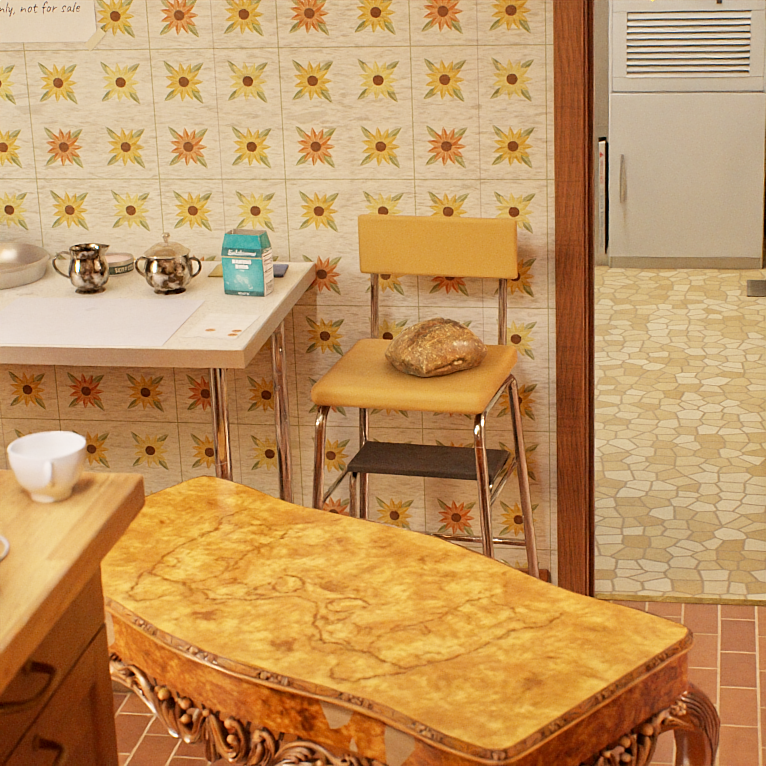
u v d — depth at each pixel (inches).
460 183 147.43
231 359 129.11
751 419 199.62
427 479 155.88
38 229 154.92
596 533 172.06
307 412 155.87
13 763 79.25
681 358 220.49
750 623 153.23
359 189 149.02
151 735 139.20
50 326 135.83
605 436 196.34
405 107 146.28
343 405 136.39
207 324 134.83
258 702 104.57
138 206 152.75
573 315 148.63
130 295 143.21
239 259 140.97
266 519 124.26
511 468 144.84
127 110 150.33
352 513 145.03
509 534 156.15
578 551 154.94
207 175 150.88
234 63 147.57
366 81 146.17
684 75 250.23
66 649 85.43
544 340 150.29
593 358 152.16
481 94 144.91
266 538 121.21
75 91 150.59
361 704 100.22
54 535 82.94
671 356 221.35
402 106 146.30
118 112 150.52
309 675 102.78
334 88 146.79
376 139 147.49
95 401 158.97
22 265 152.92
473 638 106.35
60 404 159.63
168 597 113.14
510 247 142.48
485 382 135.91
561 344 149.57
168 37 147.84
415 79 145.44
